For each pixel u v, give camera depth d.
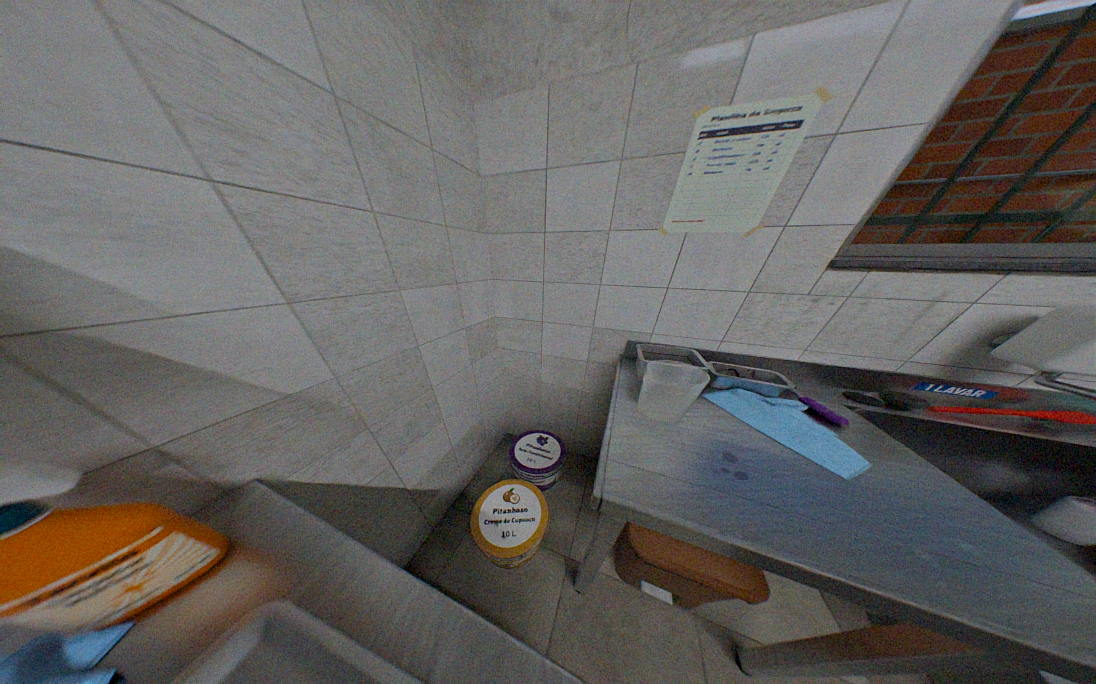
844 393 0.609
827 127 0.439
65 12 0.194
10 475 0.167
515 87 0.566
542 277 0.797
